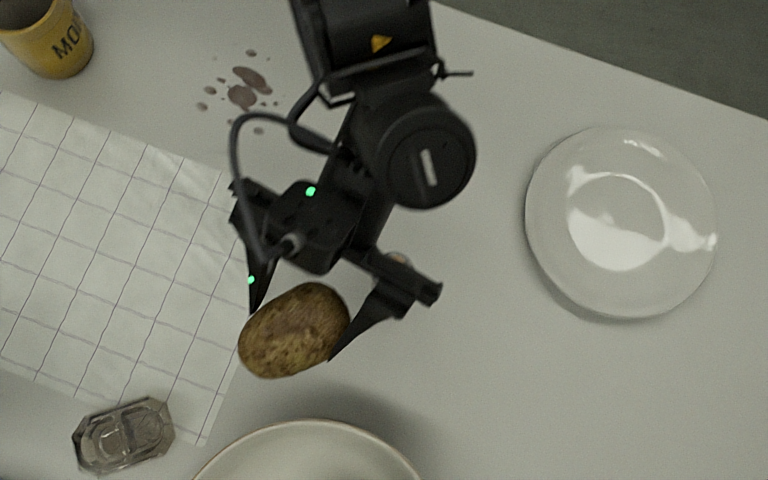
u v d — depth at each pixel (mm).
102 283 644
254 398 626
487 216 674
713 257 652
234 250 657
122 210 661
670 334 654
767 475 627
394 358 639
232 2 719
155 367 629
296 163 680
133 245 654
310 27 390
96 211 660
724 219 683
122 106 687
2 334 631
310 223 378
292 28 714
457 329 648
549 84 710
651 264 663
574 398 637
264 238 384
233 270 652
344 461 581
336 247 372
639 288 654
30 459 607
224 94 694
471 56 714
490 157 689
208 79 697
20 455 608
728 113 710
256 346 491
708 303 662
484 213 675
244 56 705
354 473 582
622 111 706
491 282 659
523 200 680
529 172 687
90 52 690
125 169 671
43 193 663
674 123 705
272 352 490
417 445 622
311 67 383
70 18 637
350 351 639
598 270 659
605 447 627
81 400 620
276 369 496
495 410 632
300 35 370
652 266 662
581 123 701
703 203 668
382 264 470
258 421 622
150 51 702
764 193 691
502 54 716
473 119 698
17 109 682
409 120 354
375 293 456
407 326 647
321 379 632
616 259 663
